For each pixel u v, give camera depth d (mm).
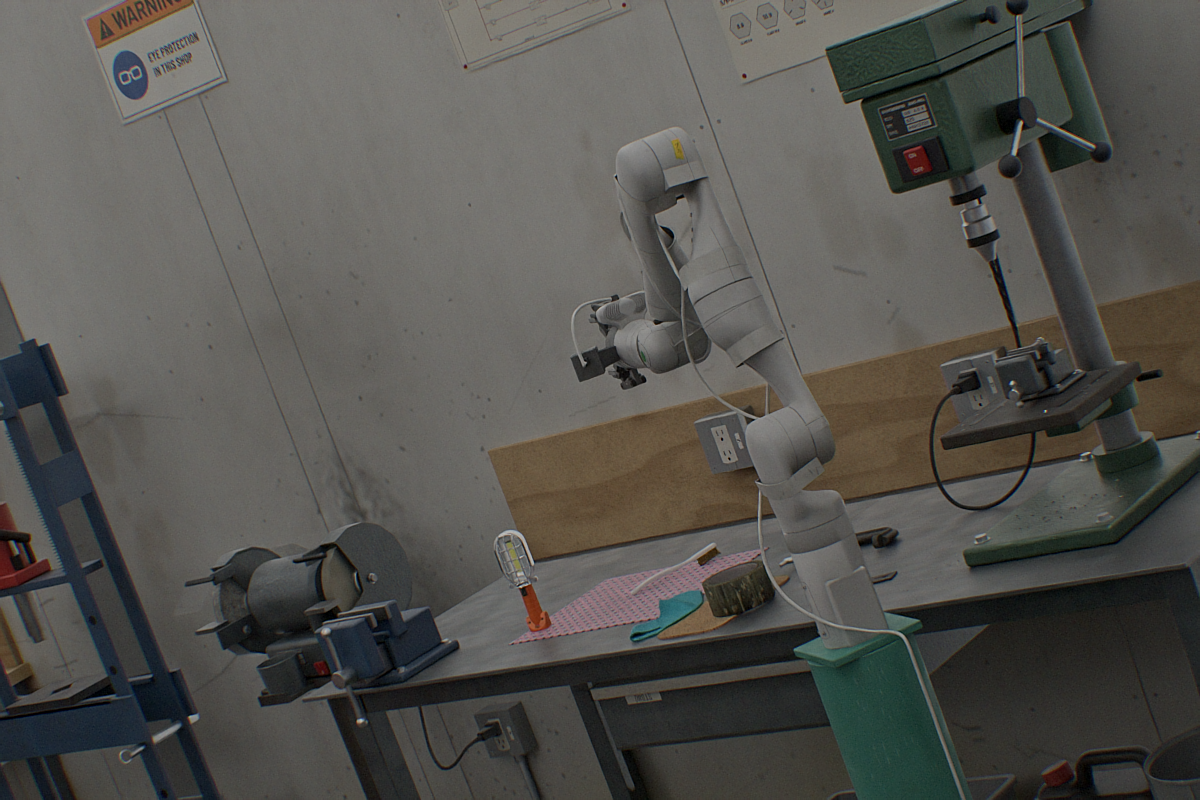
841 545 3257
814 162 4180
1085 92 3714
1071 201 3908
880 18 4006
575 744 4998
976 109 3450
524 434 4797
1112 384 3511
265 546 5377
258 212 5041
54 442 5700
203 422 5365
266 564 5020
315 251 4978
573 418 4705
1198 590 3271
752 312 3264
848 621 3261
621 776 4852
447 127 4653
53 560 5869
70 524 5767
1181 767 3786
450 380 4869
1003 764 4360
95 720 5337
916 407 4201
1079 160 3709
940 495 4115
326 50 4776
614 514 4702
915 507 4095
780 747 4666
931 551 3759
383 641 4246
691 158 3298
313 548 5283
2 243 5586
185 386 5361
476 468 4906
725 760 4762
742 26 4173
